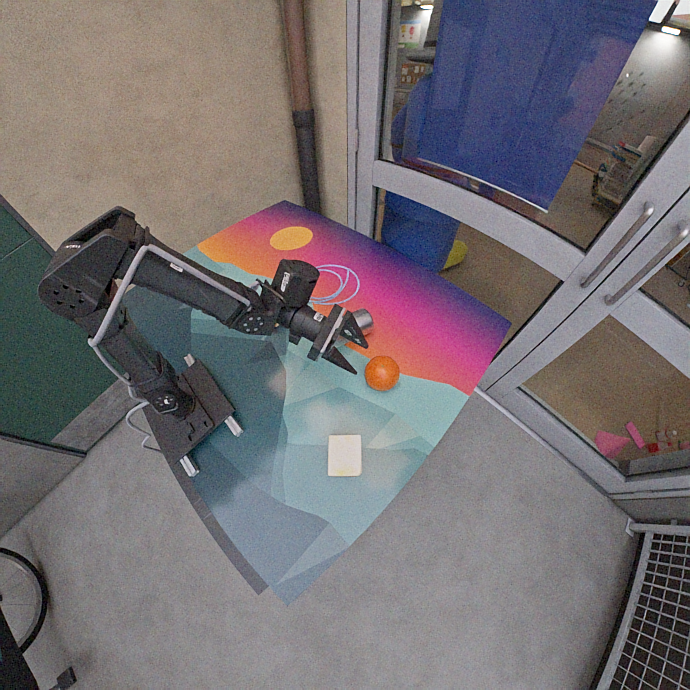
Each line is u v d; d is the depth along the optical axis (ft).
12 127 1.031
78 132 1.480
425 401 1.730
